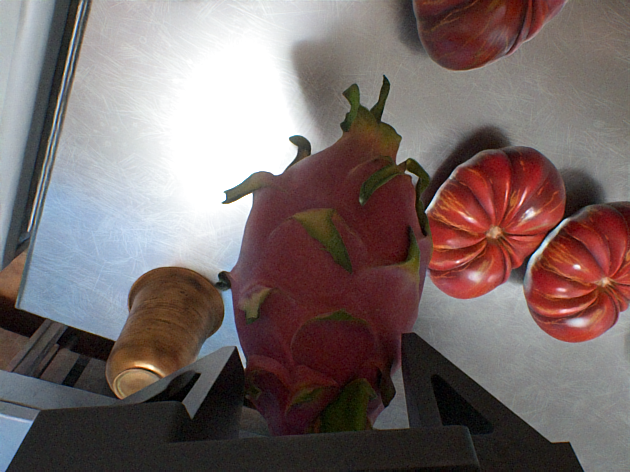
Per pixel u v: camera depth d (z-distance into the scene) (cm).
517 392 44.5
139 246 36.0
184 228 35.4
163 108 31.1
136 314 33.3
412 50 29.8
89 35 28.9
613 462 49.7
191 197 34.2
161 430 8.5
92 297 38.1
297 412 12.4
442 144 32.7
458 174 30.0
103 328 39.7
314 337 12.6
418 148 32.8
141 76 30.1
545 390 44.4
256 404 13.9
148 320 32.2
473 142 32.7
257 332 13.6
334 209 13.3
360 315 13.0
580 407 45.6
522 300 39.3
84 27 28.7
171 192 34.0
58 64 36.8
